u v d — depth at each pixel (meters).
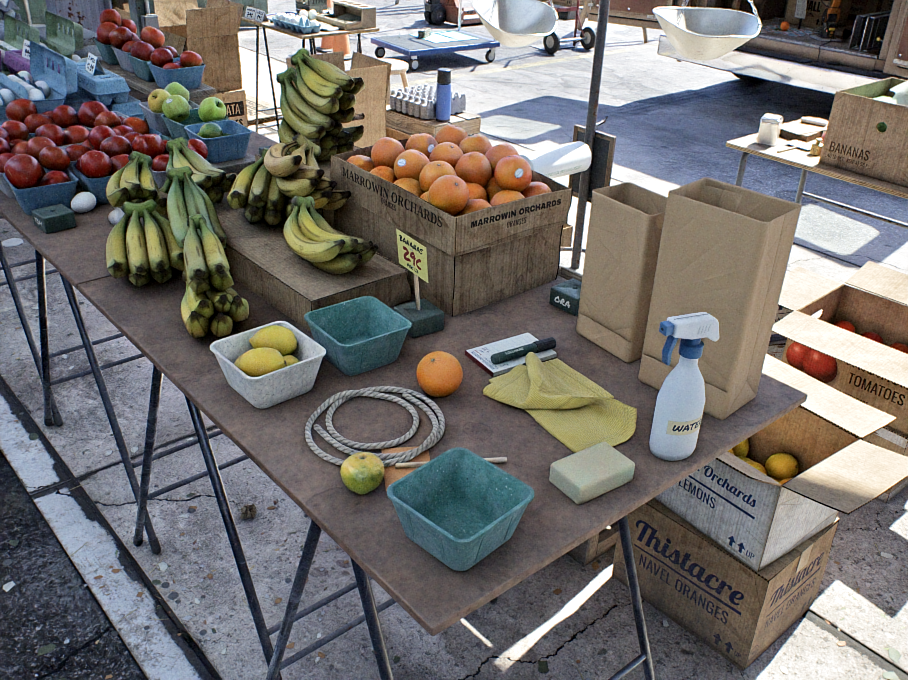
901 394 2.284
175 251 1.756
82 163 2.063
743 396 1.428
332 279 1.653
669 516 1.911
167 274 1.706
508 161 1.696
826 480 1.672
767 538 1.728
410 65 6.858
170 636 1.911
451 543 1.042
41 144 2.120
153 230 1.785
